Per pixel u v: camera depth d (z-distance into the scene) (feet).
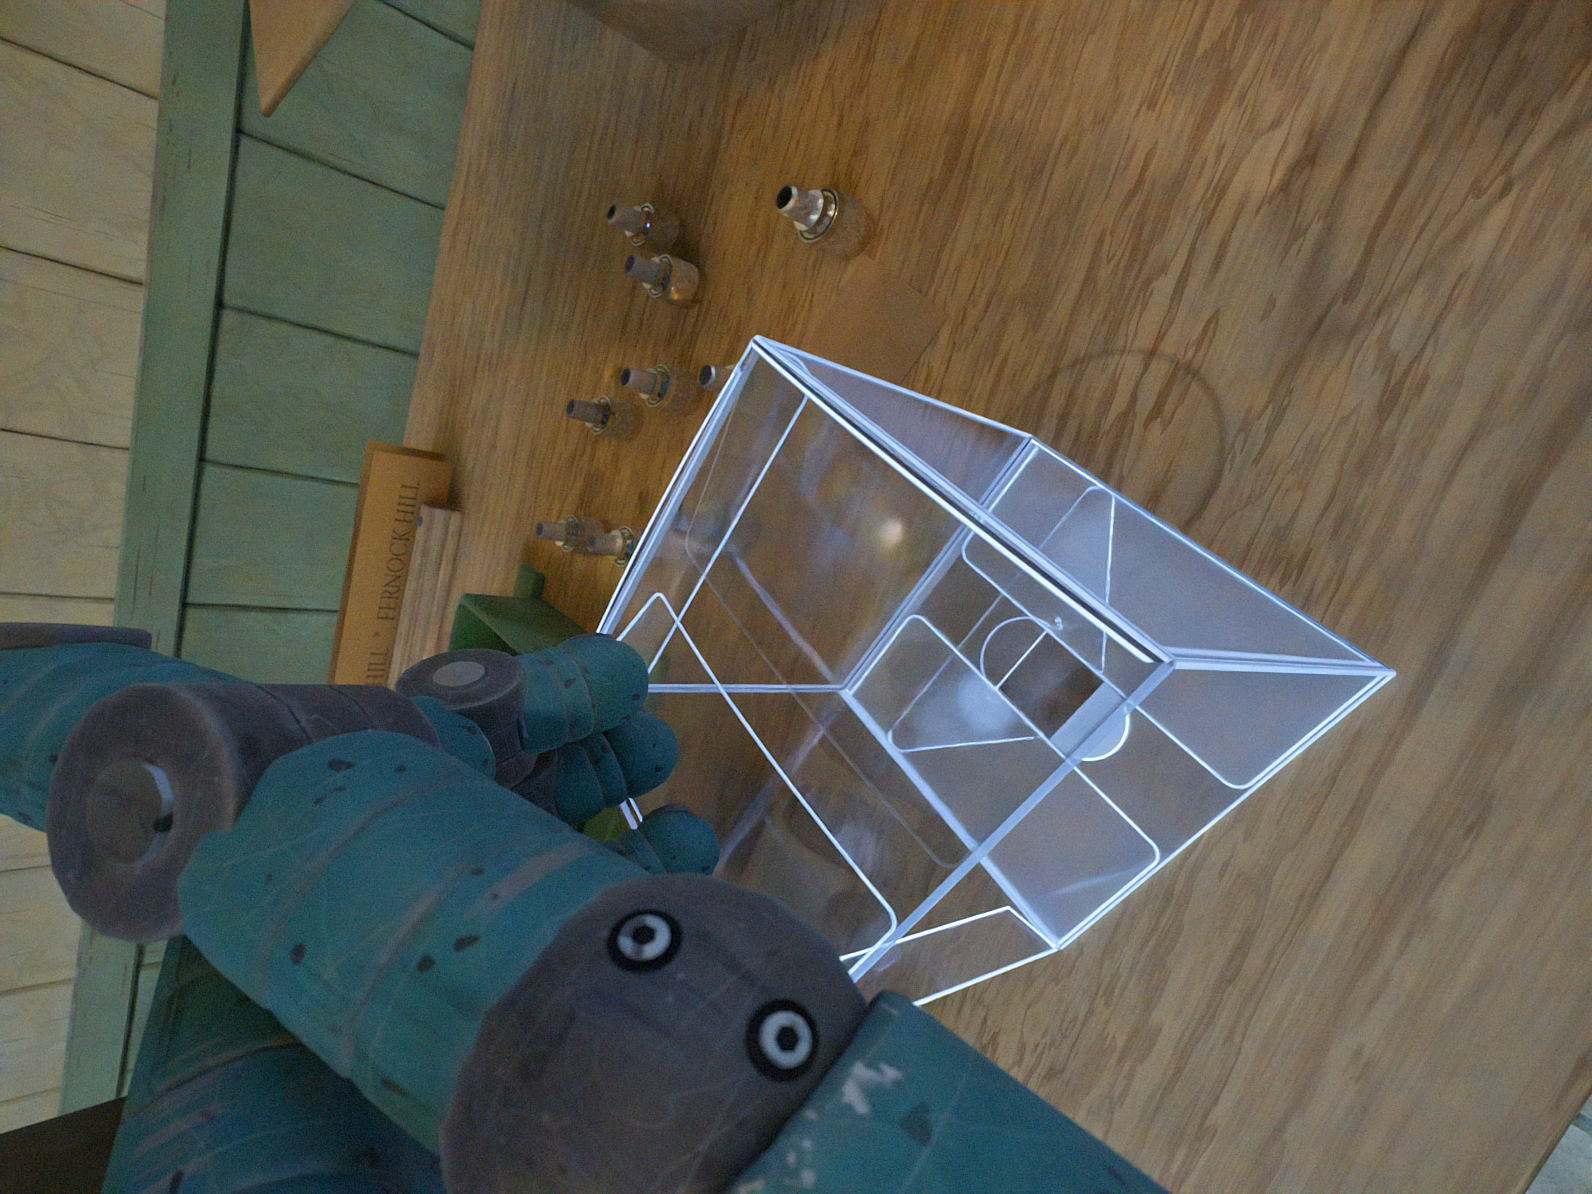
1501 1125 0.443
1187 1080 0.562
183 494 1.857
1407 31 0.510
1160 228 0.617
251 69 1.679
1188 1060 0.562
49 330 1.646
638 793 0.381
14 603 1.770
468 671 0.309
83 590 1.830
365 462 1.668
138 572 1.861
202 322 1.763
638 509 1.173
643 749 0.373
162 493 1.833
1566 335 0.444
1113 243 0.645
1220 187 0.586
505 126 1.689
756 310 0.993
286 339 1.882
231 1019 0.174
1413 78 0.505
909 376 0.799
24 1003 2.080
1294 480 0.537
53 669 0.187
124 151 1.615
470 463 1.708
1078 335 0.663
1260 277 0.561
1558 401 0.445
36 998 2.092
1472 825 0.459
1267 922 0.531
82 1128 0.859
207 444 1.867
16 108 1.515
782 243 0.964
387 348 2.021
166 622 1.930
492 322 1.669
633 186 1.252
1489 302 0.469
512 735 0.308
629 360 1.223
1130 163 0.639
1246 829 0.544
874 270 0.841
